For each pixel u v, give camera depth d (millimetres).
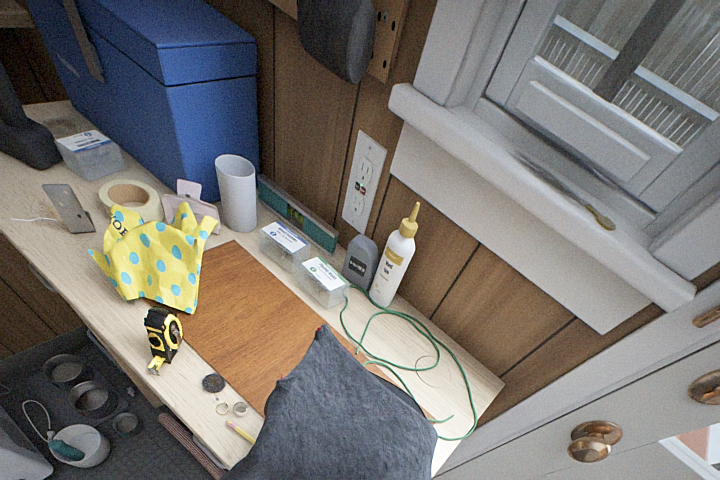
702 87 4203
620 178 292
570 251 330
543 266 355
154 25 353
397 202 429
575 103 293
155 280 379
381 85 355
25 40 698
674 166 278
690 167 273
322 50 317
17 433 1045
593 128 284
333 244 507
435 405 446
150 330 340
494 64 311
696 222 261
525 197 311
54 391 1221
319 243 524
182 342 394
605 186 311
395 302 518
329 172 471
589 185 318
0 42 677
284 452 238
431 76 316
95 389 1254
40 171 460
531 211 315
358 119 395
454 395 462
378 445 262
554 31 4707
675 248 278
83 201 455
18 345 1137
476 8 268
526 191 307
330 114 415
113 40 373
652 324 322
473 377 487
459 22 279
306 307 463
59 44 446
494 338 460
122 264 359
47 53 731
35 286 1045
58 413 1190
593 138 288
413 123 336
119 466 1165
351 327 472
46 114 515
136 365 367
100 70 420
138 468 1178
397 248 413
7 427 1013
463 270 427
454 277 442
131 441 1212
